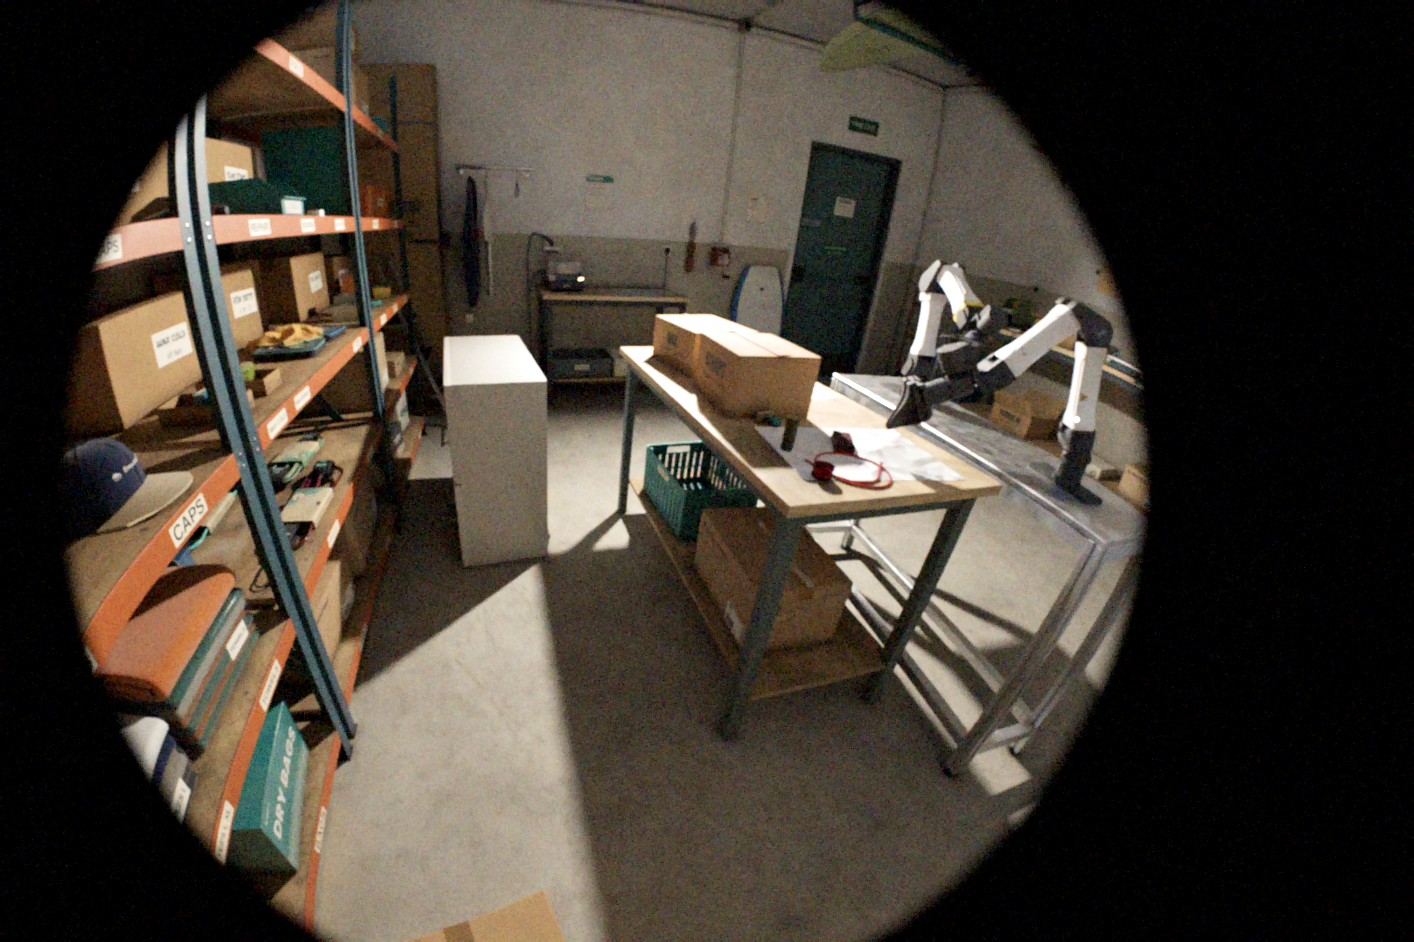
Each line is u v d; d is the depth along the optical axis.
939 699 1.250
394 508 2.035
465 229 2.839
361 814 1.047
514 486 1.808
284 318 1.748
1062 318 0.866
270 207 0.987
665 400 1.601
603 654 1.555
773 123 3.513
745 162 3.618
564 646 1.577
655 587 1.860
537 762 1.214
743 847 1.033
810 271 4.266
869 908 0.883
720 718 1.356
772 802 1.132
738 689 1.192
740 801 1.136
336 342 1.480
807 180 3.805
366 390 1.936
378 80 2.563
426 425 3.199
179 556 0.985
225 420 0.735
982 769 1.175
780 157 3.648
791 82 3.384
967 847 0.975
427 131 2.767
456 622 1.645
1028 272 3.222
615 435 3.199
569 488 2.525
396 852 0.980
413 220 2.989
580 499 2.429
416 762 1.185
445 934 0.663
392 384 2.313
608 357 3.776
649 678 1.477
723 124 3.451
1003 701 1.017
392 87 2.179
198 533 1.158
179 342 1.020
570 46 3.007
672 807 1.121
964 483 1.014
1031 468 1.084
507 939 0.667
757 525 1.523
